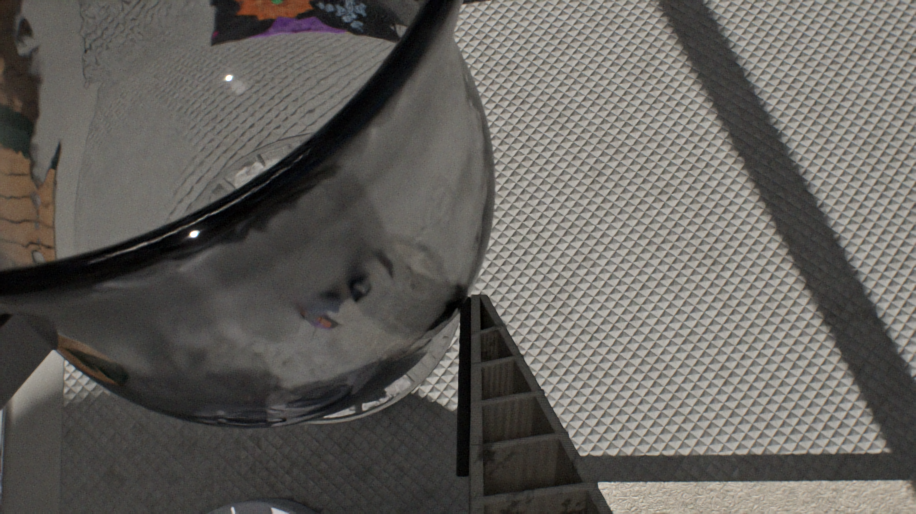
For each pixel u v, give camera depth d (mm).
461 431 105
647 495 277
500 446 93
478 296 130
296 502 291
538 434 104
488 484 96
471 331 119
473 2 347
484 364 111
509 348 115
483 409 102
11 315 125
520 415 104
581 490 86
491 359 123
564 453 93
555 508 87
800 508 270
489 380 112
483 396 113
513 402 103
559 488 86
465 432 105
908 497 267
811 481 272
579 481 89
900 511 266
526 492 86
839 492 270
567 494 86
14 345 126
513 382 114
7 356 124
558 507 87
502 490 97
